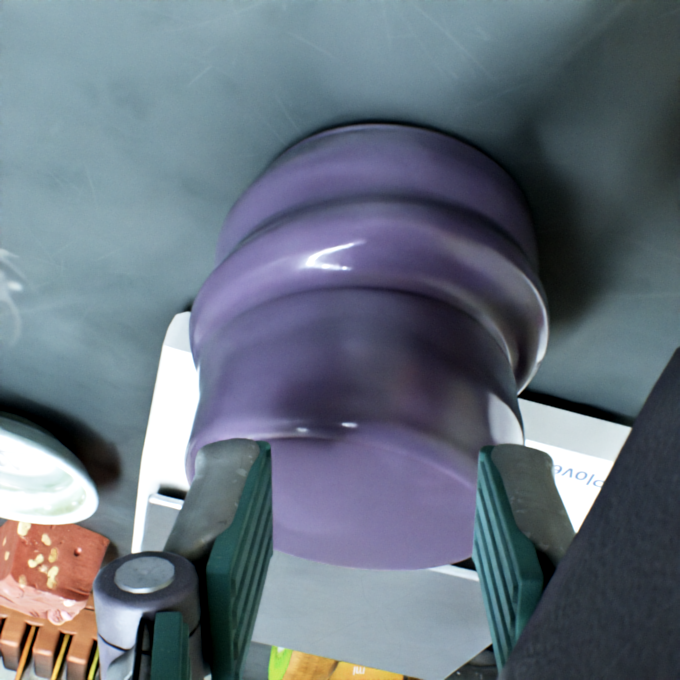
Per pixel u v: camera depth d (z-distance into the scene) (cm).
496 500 16.1
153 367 38.1
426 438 20.5
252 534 15.7
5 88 26.8
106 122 27.3
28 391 41.5
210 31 24.1
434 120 25.3
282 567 39.9
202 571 14.7
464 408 21.2
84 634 61.6
